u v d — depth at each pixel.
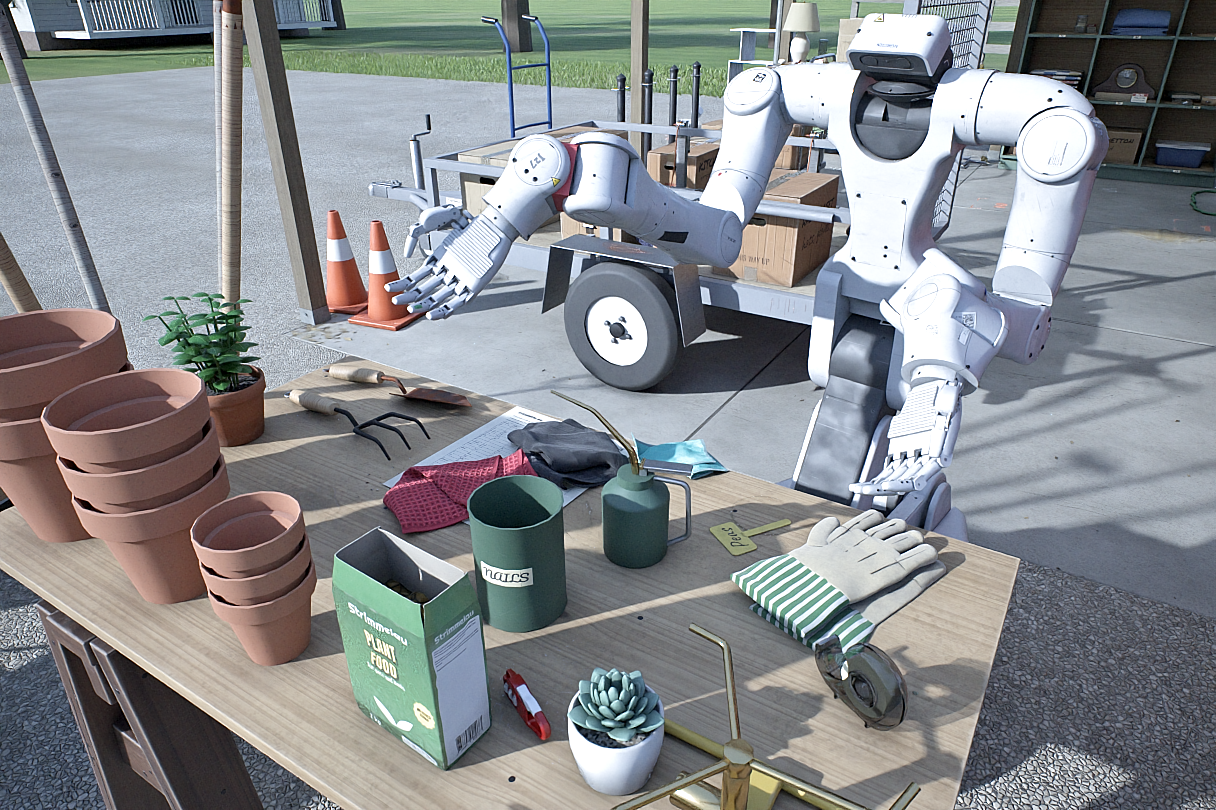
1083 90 6.529
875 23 1.140
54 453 0.937
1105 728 1.660
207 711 0.789
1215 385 3.070
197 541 0.747
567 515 1.055
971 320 0.864
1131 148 6.220
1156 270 4.308
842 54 7.033
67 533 1.004
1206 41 6.005
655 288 2.804
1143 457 2.608
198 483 0.868
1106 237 4.877
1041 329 1.145
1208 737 1.639
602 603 0.904
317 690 0.794
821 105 1.241
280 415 1.311
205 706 0.787
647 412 2.913
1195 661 1.822
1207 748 1.615
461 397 1.336
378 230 3.560
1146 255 4.547
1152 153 6.450
